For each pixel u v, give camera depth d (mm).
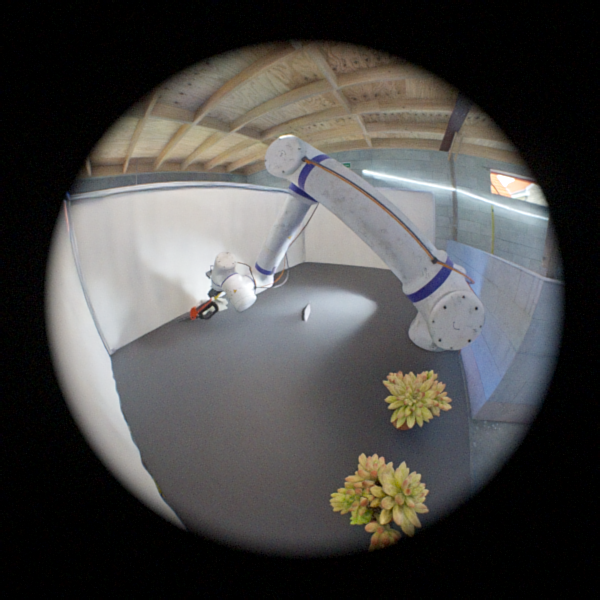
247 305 786
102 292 489
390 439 287
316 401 419
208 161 2846
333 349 615
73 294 277
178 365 529
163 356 566
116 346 562
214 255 1067
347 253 1759
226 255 747
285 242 731
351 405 396
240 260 1271
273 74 842
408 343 596
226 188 1014
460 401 316
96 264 443
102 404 196
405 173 2385
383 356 553
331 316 835
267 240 741
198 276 991
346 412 378
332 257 1849
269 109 1347
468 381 1006
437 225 2461
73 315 230
